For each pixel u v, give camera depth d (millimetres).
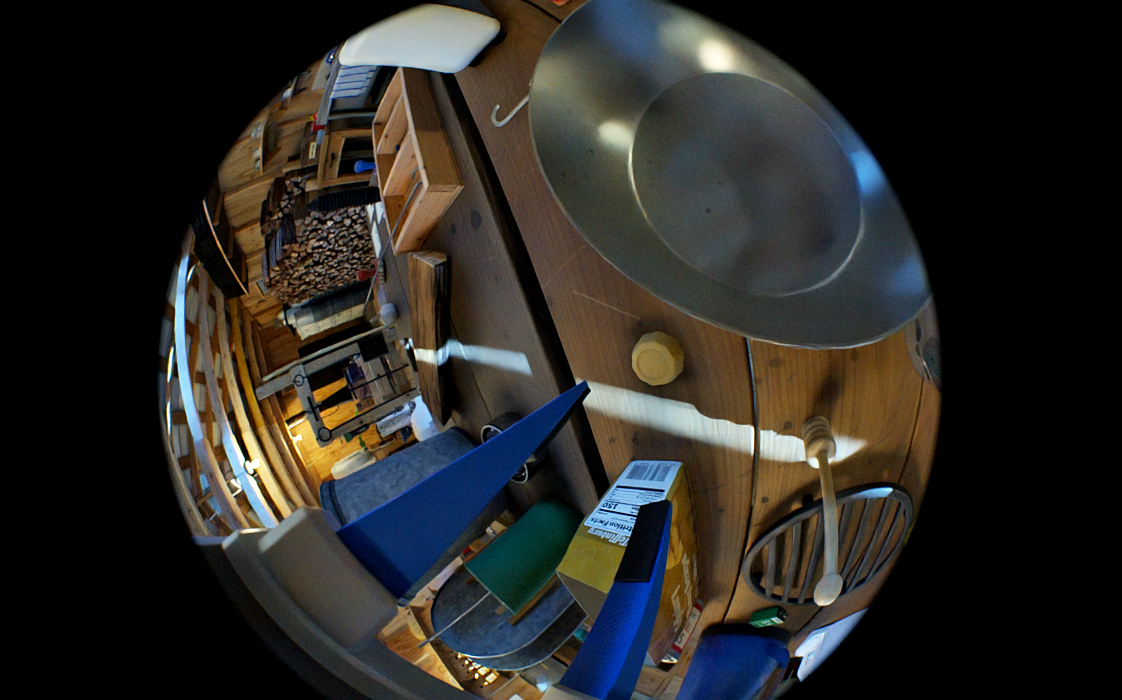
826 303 55
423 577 323
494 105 140
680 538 149
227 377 1213
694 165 88
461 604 417
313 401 1048
